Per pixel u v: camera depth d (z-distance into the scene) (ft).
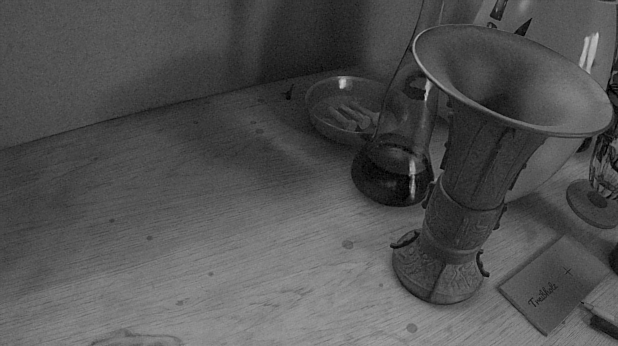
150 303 1.427
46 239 1.553
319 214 1.826
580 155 2.344
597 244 1.826
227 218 1.758
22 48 1.704
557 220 1.926
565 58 1.283
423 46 1.204
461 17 3.055
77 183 1.799
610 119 1.022
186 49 2.170
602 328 1.450
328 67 2.720
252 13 2.241
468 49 1.310
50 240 1.553
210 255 1.614
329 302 1.518
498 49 1.330
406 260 1.594
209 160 2.002
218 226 1.722
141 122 2.160
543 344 1.430
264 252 1.653
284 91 2.490
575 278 1.645
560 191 2.085
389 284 1.598
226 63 2.341
